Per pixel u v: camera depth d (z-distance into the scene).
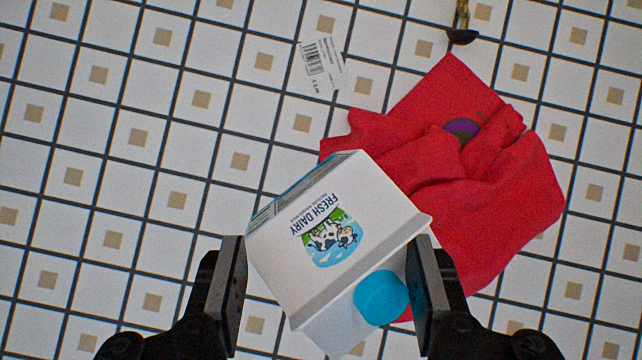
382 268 0.177
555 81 0.564
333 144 0.545
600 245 0.563
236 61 0.547
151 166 0.540
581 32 0.567
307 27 0.552
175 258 0.539
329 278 0.172
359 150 0.189
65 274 0.533
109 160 0.538
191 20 0.546
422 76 0.557
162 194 0.540
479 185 0.518
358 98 0.553
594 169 0.564
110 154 0.538
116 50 0.541
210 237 0.542
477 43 0.561
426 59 0.558
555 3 0.566
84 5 0.540
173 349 0.136
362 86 0.553
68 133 0.537
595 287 0.562
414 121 0.553
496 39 0.562
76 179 0.536
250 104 0.547
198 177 0.542
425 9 0.559
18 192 0.533
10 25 0.536
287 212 0.185
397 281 0.172
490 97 0.558
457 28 0.560
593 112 0.566
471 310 0.554
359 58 0.554
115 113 0.539
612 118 0.567
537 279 0.558
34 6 0.538
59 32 0.538
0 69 0.534
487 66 0.561
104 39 0.541
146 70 0.542
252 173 0.545
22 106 0.535
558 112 0.564
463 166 0.539
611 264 0.563
